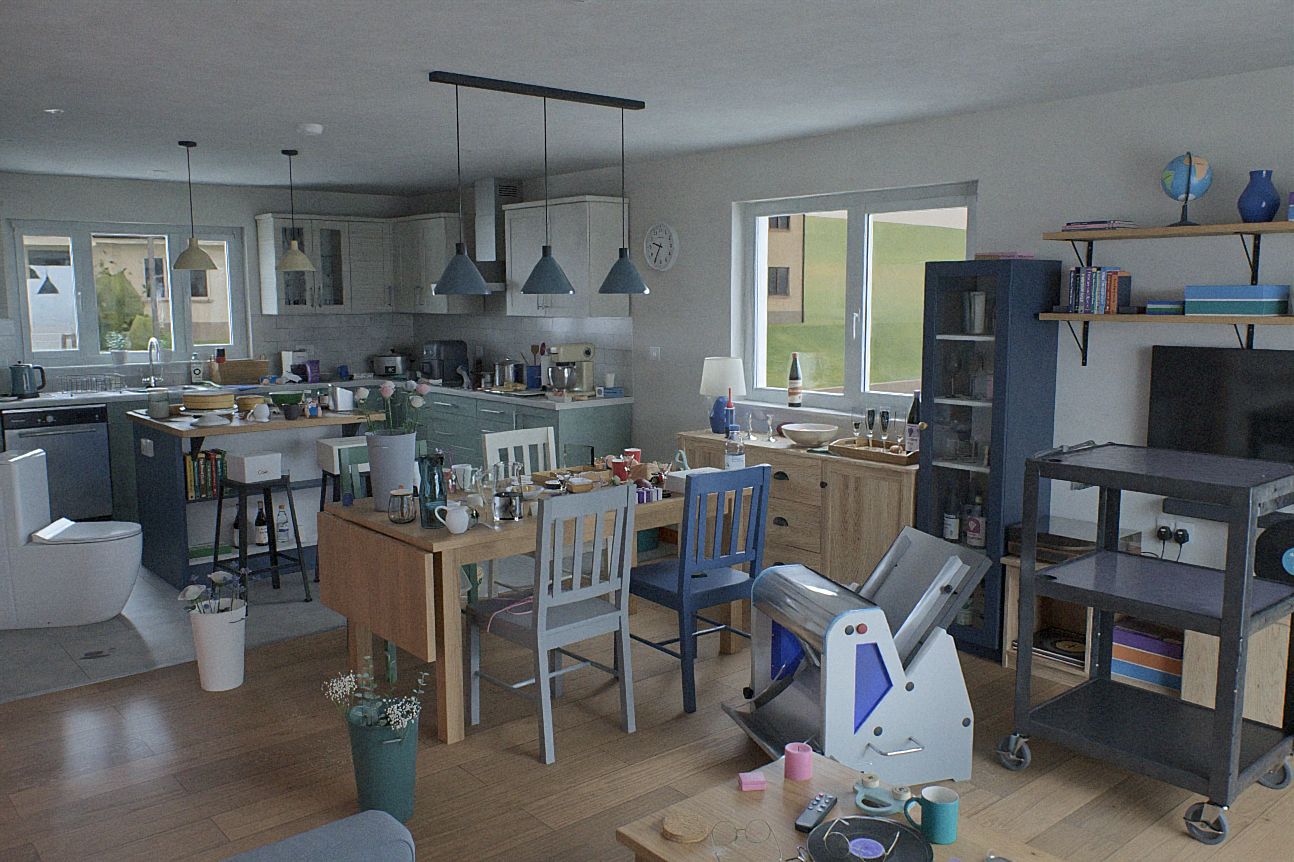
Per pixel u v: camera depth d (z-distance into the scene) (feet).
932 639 10.921
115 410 23.064
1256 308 12.207
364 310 27.461
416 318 29.459
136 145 18.831
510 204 23.244
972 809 10.588
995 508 14.412
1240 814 10.468
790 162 18.490
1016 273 14.010
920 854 7.059
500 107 15.074
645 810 10.590
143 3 9.593
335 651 15.309
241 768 11.556
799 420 18.801
